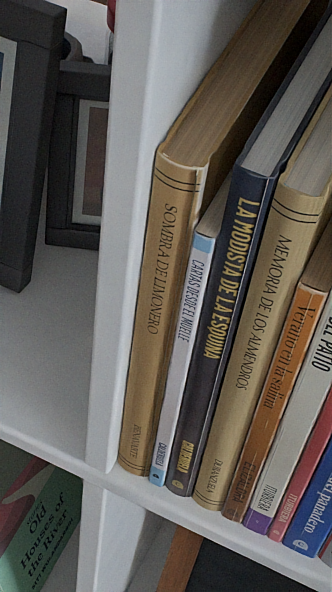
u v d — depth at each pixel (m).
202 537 0.741
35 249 0.646
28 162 0.556
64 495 0.877
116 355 0.457
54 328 0.610
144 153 0.354
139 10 0.306
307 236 0.356
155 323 0.437
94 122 0.587
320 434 0.439
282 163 0.349
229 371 0.440
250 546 0.531
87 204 0.625
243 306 0.417
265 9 0.414
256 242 0.372
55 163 0.602
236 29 0.403
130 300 0.426
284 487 0.487
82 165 0.607
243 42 0.402
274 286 0.382
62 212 0.624
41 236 0.652
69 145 0.593
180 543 0.758
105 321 0.441
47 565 0.879
